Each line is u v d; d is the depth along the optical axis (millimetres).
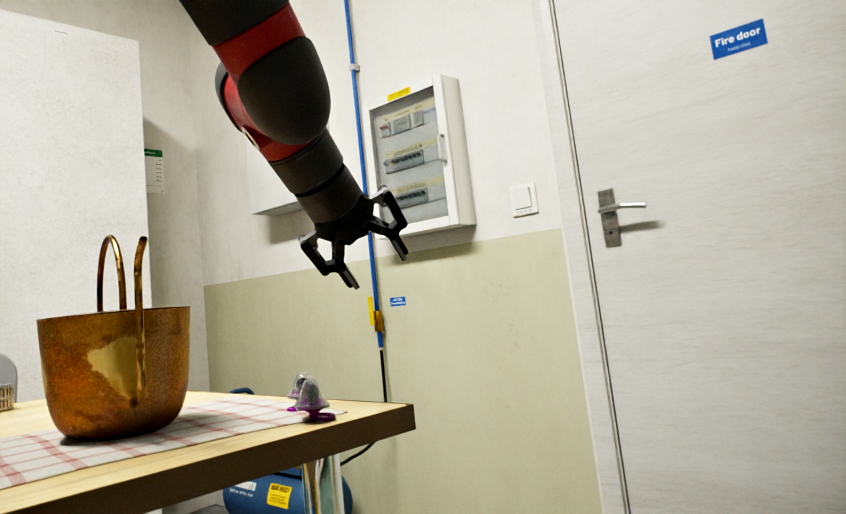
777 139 1396
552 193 1776
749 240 1429
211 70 3089
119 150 2382
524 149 1844
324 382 2431
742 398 1429
